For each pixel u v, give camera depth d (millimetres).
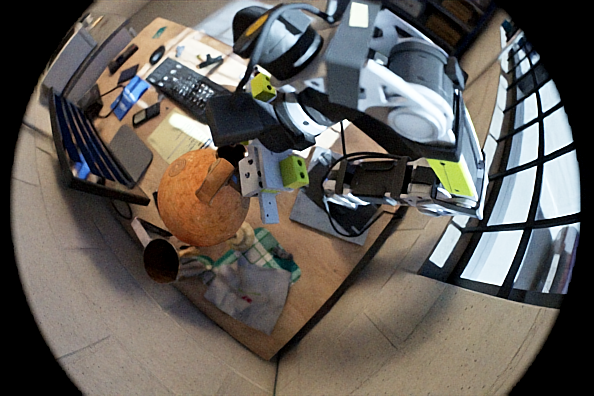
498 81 503
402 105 148
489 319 182
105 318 320
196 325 593
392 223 810
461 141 180
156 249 569
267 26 138
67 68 516
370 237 707
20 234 162
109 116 746
